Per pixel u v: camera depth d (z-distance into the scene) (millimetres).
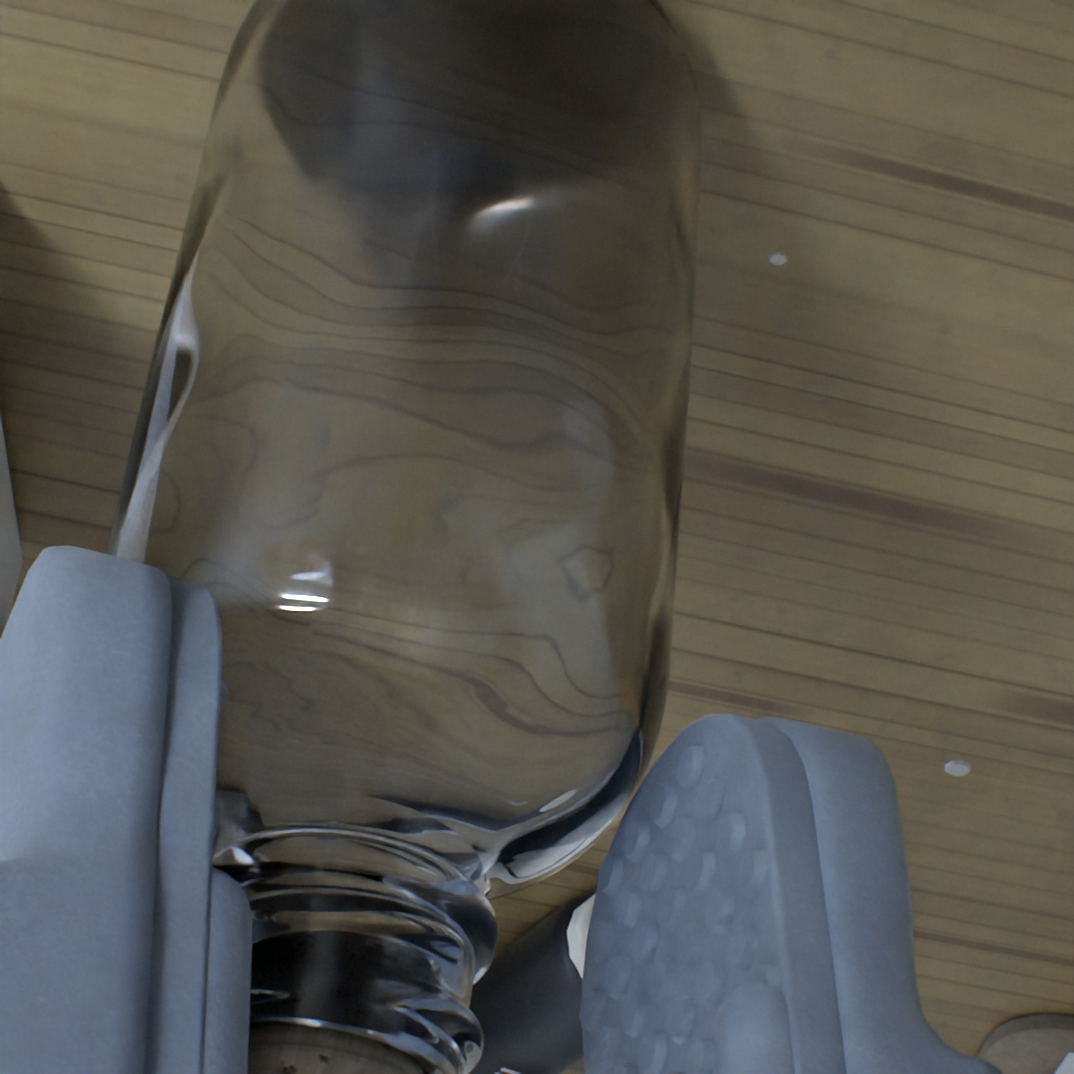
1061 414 248
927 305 238
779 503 263
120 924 134
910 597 273
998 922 325
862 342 242
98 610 149
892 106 219
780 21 212
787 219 231
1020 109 217
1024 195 225
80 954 132
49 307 249
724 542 269
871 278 236
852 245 232
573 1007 319
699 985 160
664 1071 164
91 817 139
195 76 224
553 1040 325
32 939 132
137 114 228
